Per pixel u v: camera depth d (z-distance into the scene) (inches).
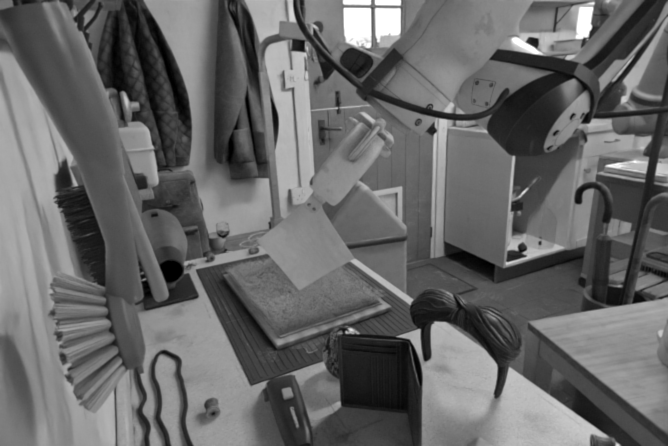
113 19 73.96
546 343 32.91
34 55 7.73
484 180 104.66
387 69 17.34
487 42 16.94
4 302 9.79
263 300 37.64
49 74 7.89
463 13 16.40
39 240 14.62
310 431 23.56
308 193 100.47
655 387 27.43
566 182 108.76
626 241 95.86
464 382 28.65
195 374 30.73
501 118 18.45
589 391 29.34
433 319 28.04
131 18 75.47
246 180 94.11
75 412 14.82
